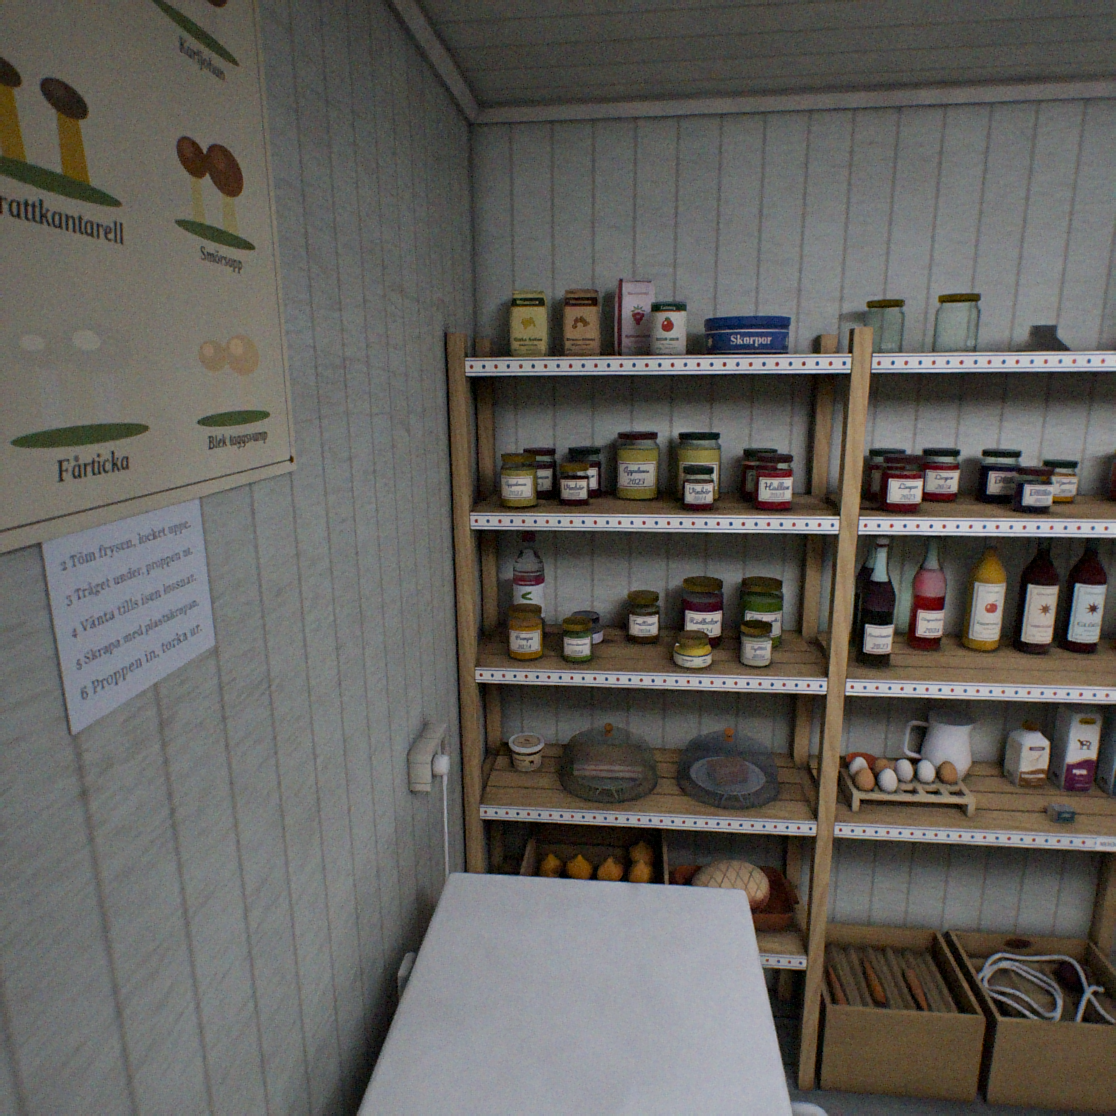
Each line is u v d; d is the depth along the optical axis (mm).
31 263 503
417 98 1367
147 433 624
